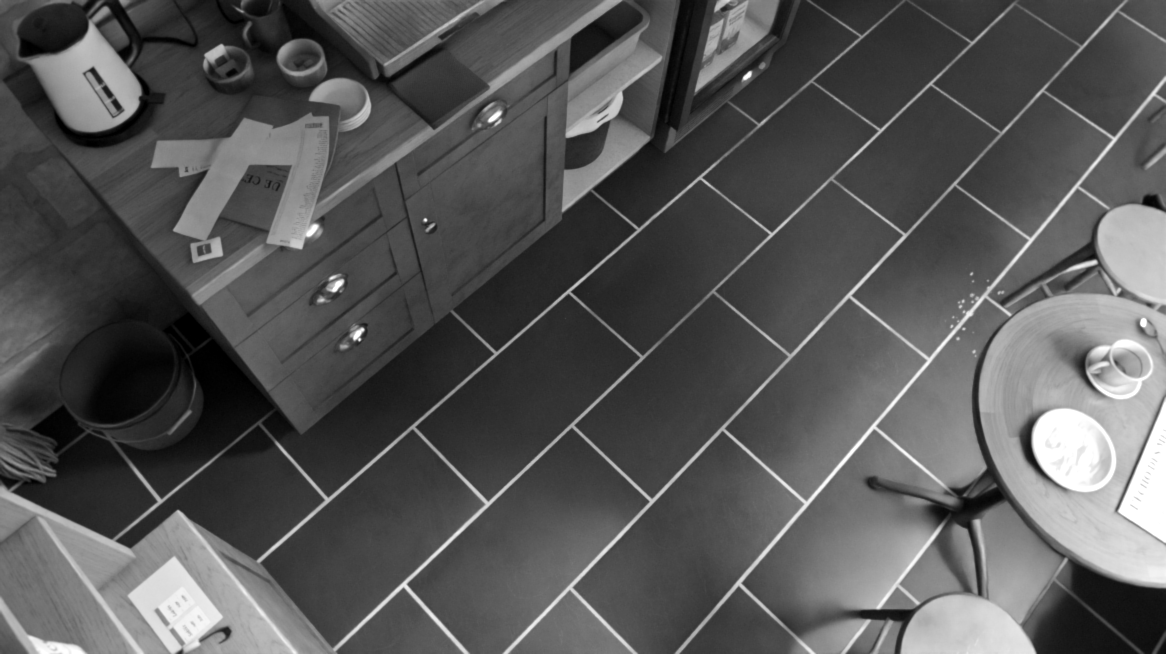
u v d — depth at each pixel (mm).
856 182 2732
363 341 2082
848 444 2329
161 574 1490
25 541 1177
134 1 1639
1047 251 2653
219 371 2326
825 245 2617
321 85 1601
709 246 2593
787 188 2706
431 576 2114
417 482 2219
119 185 1521
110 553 1422
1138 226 2149
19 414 2158
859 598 2144
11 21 1485
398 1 1691
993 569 2194
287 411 2012
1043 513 1503
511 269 2519
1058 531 1490
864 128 2836
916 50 3012
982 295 2567
